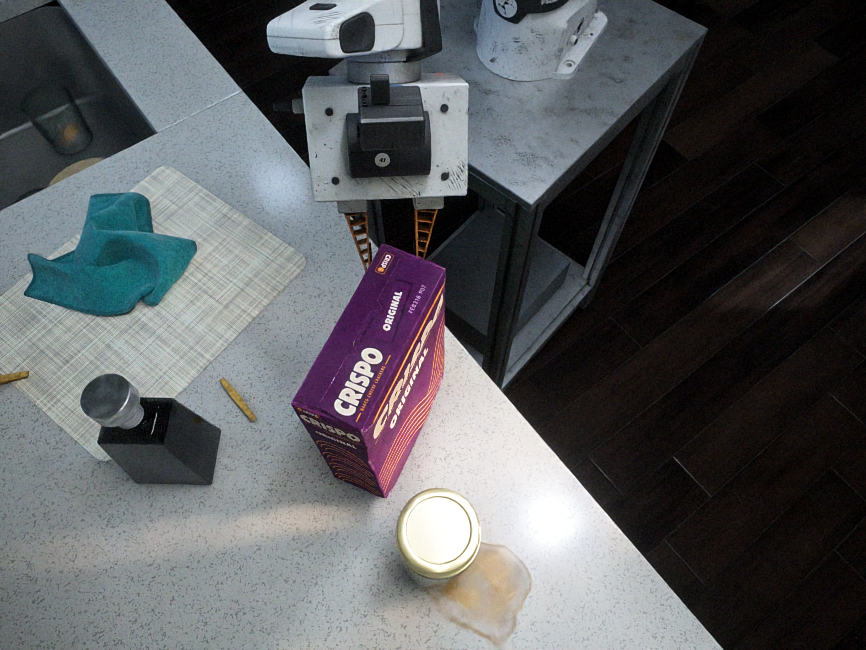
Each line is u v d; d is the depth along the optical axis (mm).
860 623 1437
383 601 621
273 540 647
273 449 691
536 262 1584
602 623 612
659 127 1179
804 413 1665
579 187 2011
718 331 1776
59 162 1153
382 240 1377
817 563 1496
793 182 2018
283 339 752
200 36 2336
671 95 1114
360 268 797
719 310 1807
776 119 2142
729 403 1678
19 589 626
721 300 1822
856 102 2177
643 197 1992
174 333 753
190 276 790
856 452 1617
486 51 975
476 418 706
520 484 673
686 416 1662
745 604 1455
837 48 2300
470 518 540
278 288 781
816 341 1761
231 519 657
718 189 2006
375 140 416
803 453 1616
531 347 1601
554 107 949
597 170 2042
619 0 1061
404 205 1979
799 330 1777
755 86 2213
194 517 658
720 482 1583
